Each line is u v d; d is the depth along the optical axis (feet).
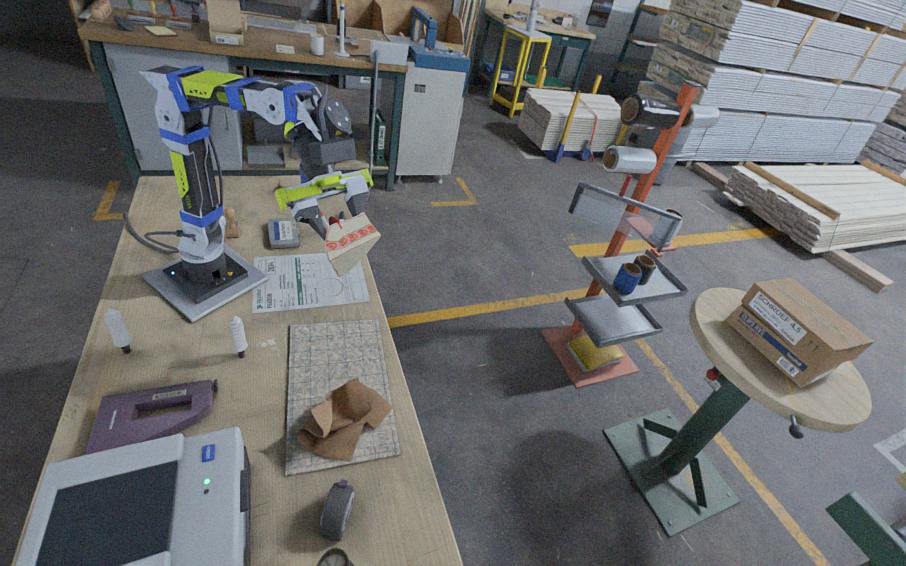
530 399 7.018
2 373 5.624
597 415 7.052
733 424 7.514
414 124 10.450
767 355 4.776
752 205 14.205
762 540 6.030
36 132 9.802
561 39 18.080
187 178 2.839
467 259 9.525
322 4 15.584
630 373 7.883
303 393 2.907
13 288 6.611
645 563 5.465
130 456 1.990
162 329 3.075
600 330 7.114
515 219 11.269
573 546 5.437
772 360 4.736
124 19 7.752
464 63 9.996
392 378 3.164
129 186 9.026
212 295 3.347
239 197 4.447
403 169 11.093
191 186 2.869
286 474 2.496
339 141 2.307
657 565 5.478
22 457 4.962
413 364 7.066
